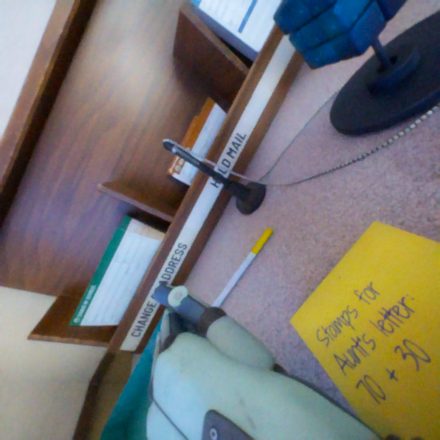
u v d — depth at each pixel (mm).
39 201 350
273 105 329
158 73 357
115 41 324
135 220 392
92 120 343
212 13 330
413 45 136
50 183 348
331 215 160
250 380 64
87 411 447
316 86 263
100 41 317
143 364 294
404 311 83
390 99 146
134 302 344
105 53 324
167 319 112
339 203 159
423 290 81
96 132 350
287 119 294
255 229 245
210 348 79
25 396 423
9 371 428
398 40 162
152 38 340
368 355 87
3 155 289
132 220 391
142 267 336
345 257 114
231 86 353
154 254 339
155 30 338
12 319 400
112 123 355
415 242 90
